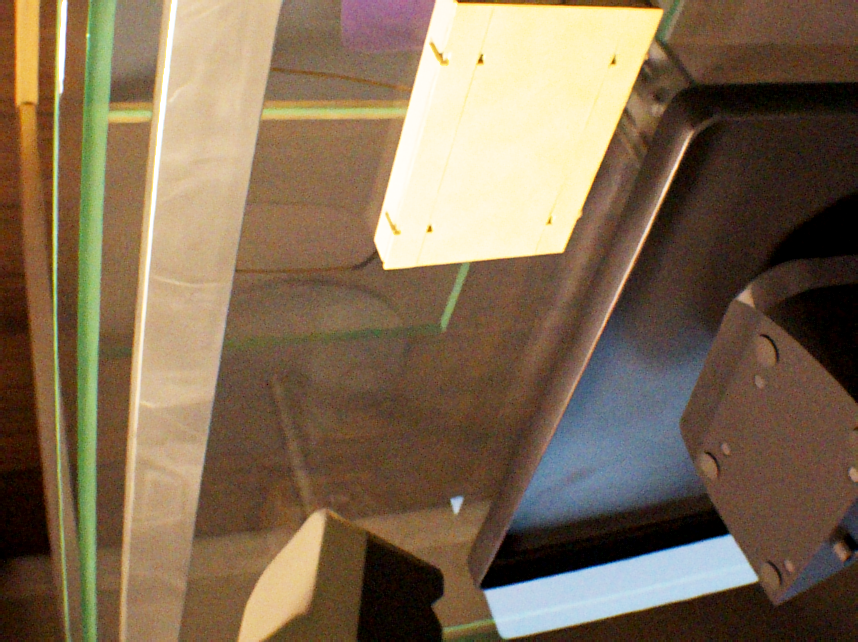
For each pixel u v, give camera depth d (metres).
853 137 0.313
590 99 0.261
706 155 0.298
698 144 0.294
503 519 0.408
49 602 2.097
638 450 0.419
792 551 0.339
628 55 0.254
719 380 0.355
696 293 0.349
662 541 0.480
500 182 0.274
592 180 0.284
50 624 2.063
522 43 0.242
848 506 0.305
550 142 0.268
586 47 0.248
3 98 1.336
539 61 0.247
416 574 0.108
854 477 0.299
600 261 0.324
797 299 0.317
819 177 0.322
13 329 1.647
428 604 0.105
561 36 0.244
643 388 0.384
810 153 0.312
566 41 0.245
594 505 0.445
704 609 2.446
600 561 0.467
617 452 0.415
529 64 0.247
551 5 0.237
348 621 0.097
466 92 0.248
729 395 0.352
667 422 0.409
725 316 0.342
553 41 0.244
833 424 0.303
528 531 0.445
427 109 0.249
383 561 0.107
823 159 0.316
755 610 2.472
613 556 0.470
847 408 0.295
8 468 1.906
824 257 0.327
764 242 0.339
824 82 0.294
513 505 0.398
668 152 0.282
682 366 0.381
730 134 0.295
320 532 0.106
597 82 0.258
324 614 0.096
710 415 0.366
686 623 2.408
